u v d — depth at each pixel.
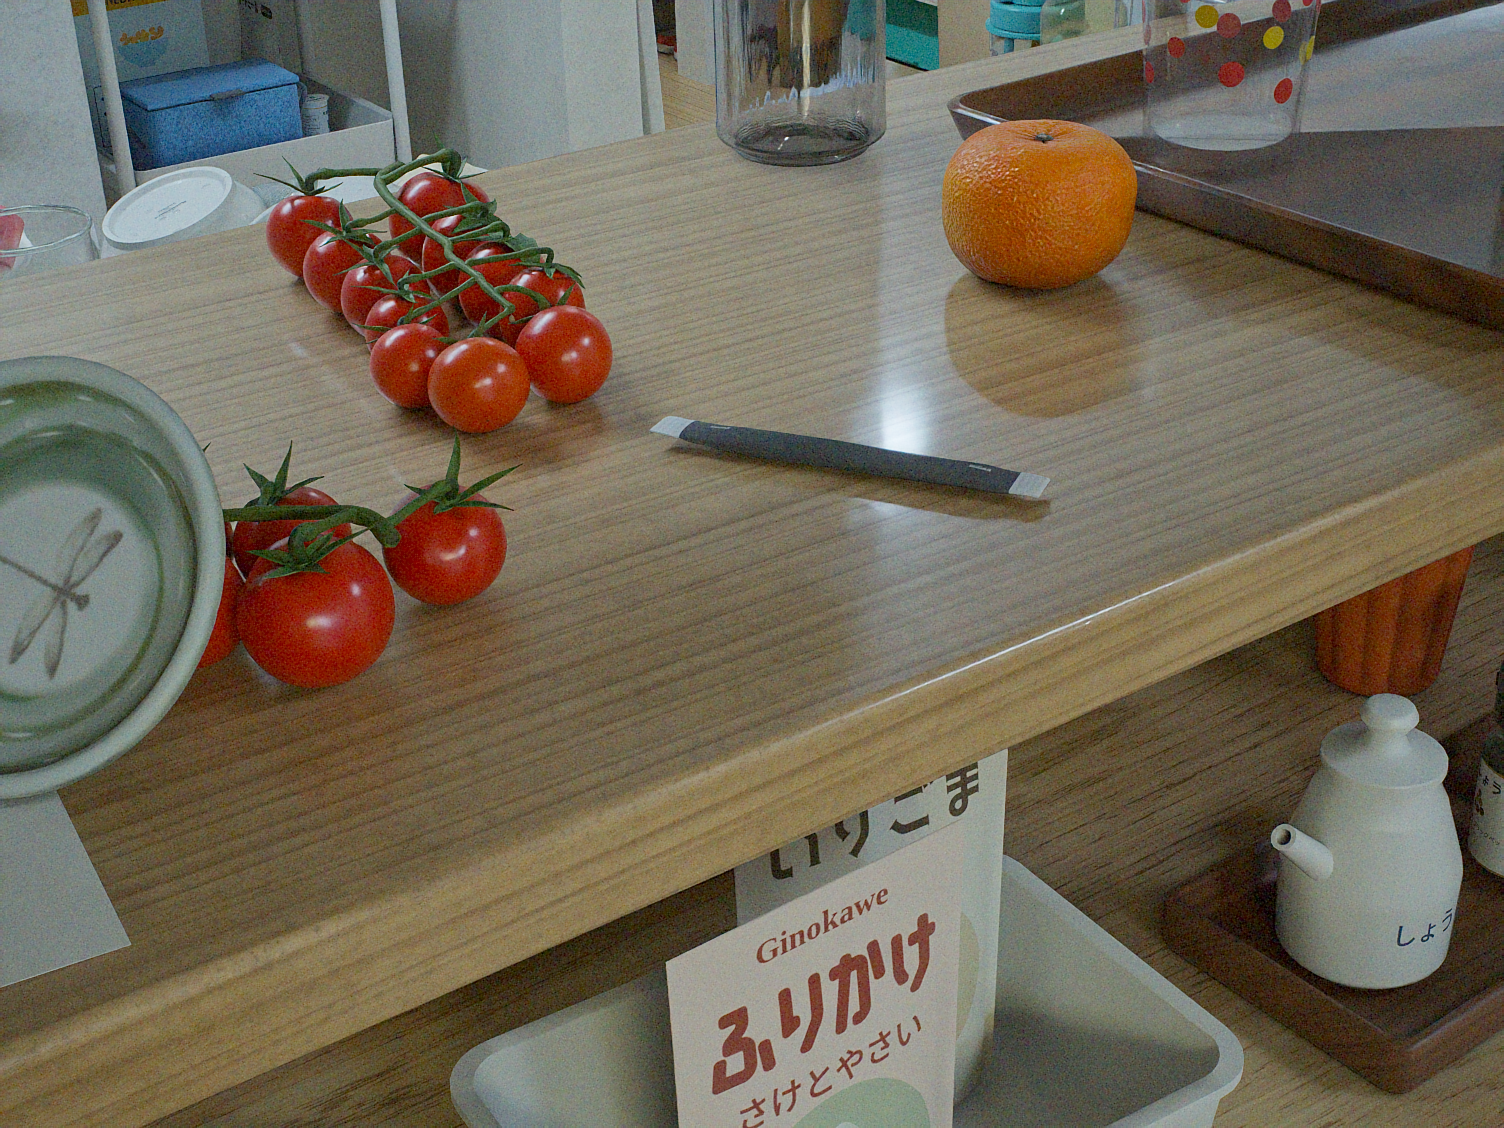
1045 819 0.848
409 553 0.504
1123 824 0.844
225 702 0.483
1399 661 0.908
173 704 0.445
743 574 0.530
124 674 0.461
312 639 0.468
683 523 0.555
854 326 0.671
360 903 0.417
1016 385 0.628
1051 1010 0.711
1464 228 0.720
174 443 0.454
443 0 3.198
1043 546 0.539
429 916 0.425
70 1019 0.389
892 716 0.481
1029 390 0.624
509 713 0.476
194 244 0.755
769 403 0.621
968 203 0.679
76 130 2.456
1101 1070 0.694
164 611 0.461
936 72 0.924
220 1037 0.406
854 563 0.534
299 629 0.467
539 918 0.442
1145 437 0.594
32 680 0.467
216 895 0.420
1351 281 0.694
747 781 0.462
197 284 0.720
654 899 0.460
